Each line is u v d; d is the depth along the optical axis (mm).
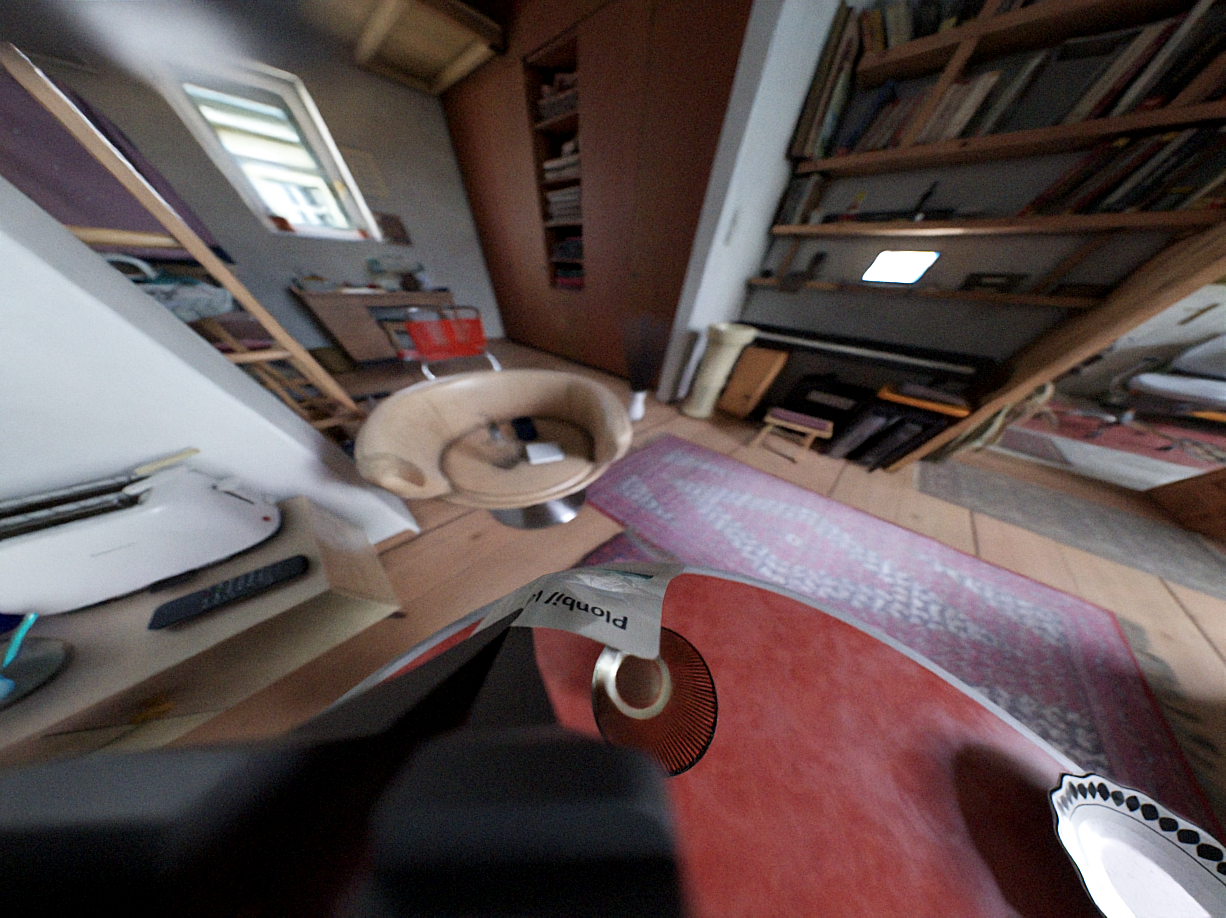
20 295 318
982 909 159
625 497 1222
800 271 1560
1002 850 176
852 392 1550
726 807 184
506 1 1396
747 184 1212
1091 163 899
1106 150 875
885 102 1095
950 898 161
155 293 850
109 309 361
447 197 2389
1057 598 927
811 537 1088
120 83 1367
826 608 302
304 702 612
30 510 389
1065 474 1605
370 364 2451
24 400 359
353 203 2158
